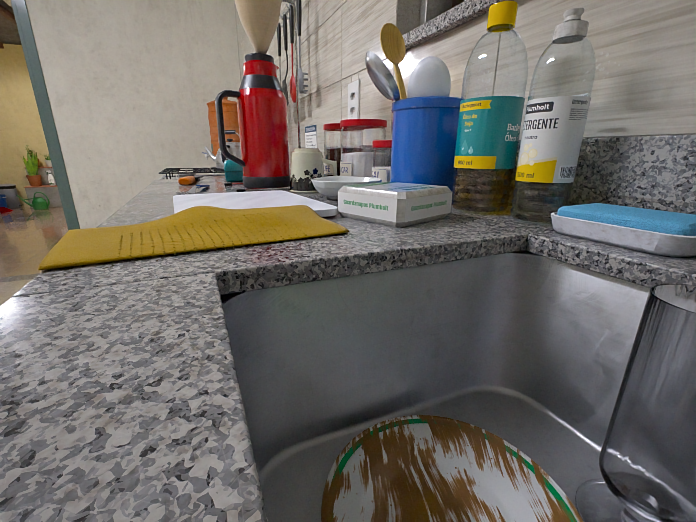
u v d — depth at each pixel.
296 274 0.273
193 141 2.911
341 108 1.108
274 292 0.279
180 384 0.127
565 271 0.340
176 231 0.339
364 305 0.317
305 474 0.298
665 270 0.259
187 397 0.121
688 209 0.337
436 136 0.525
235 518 0.081
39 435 0.104
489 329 0.388
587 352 0.327
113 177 2.762
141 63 2.624
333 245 0.317
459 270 0.353
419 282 0.336
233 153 1.628
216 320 0.176
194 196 0.583
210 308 0.189
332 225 0.374
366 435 0.318
